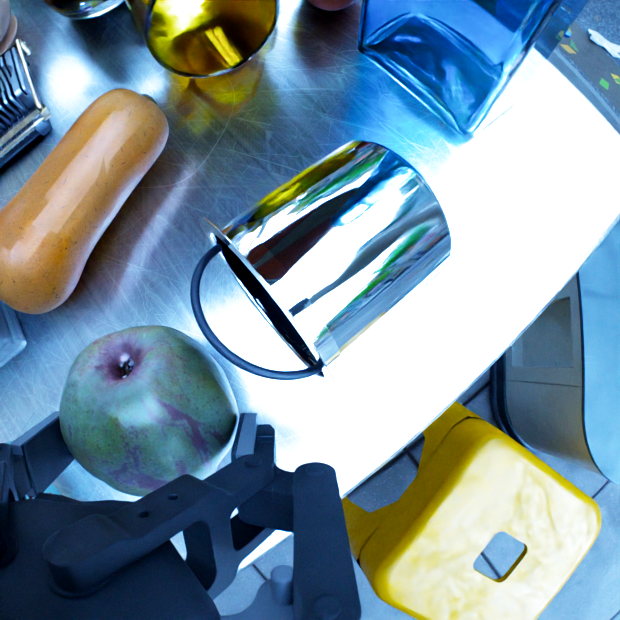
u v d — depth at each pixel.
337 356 0.131
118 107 0.160
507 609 0.363
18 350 0.193
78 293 0.197
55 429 0.133
